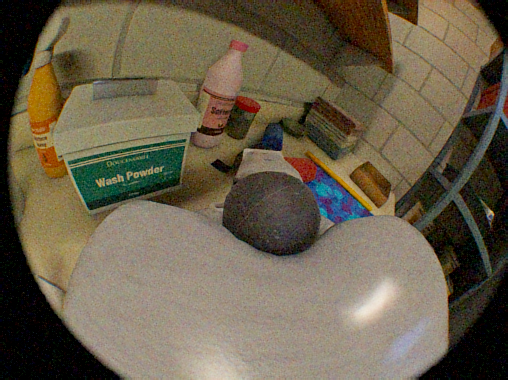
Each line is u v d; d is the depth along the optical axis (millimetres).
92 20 74
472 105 315
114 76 187
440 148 521
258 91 488
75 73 110
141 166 157
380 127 739
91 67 134
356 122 611
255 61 397
